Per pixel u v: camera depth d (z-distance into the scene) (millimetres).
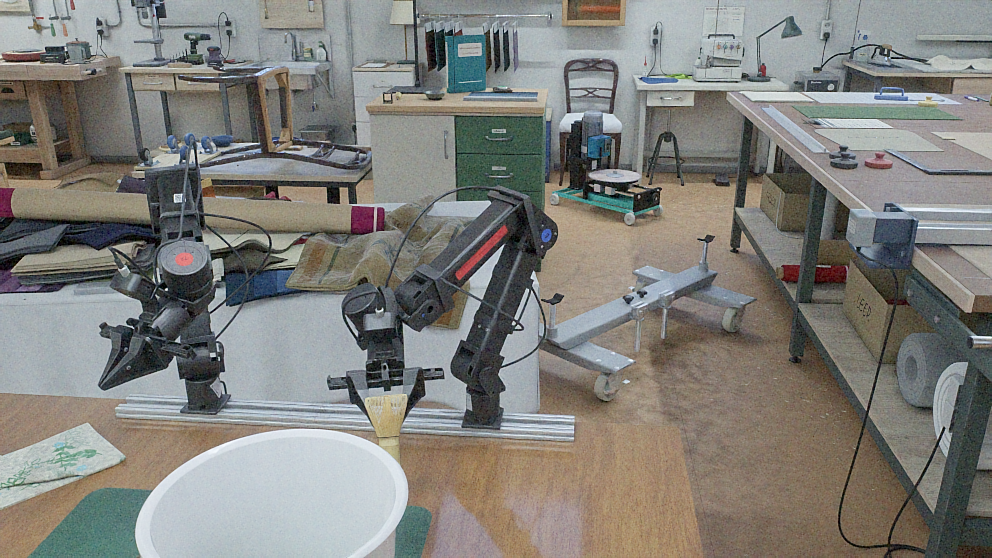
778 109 3981
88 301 2211
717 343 3616
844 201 2560
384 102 4199
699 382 3280
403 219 2692
